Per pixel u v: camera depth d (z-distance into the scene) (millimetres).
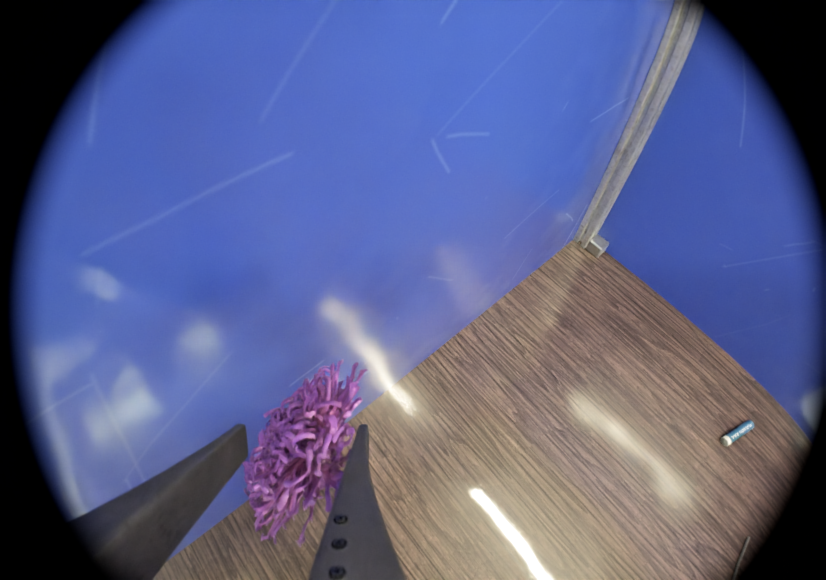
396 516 328
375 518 87
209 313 150
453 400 377
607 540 307
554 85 200
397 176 170
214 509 299
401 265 228
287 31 95
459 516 325
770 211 265
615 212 408
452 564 306
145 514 84
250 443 259
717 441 340
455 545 314
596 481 332
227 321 160
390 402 379
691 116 278
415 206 195
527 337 406
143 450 179
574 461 342
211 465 119
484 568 303
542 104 206
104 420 146
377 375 335
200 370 170
